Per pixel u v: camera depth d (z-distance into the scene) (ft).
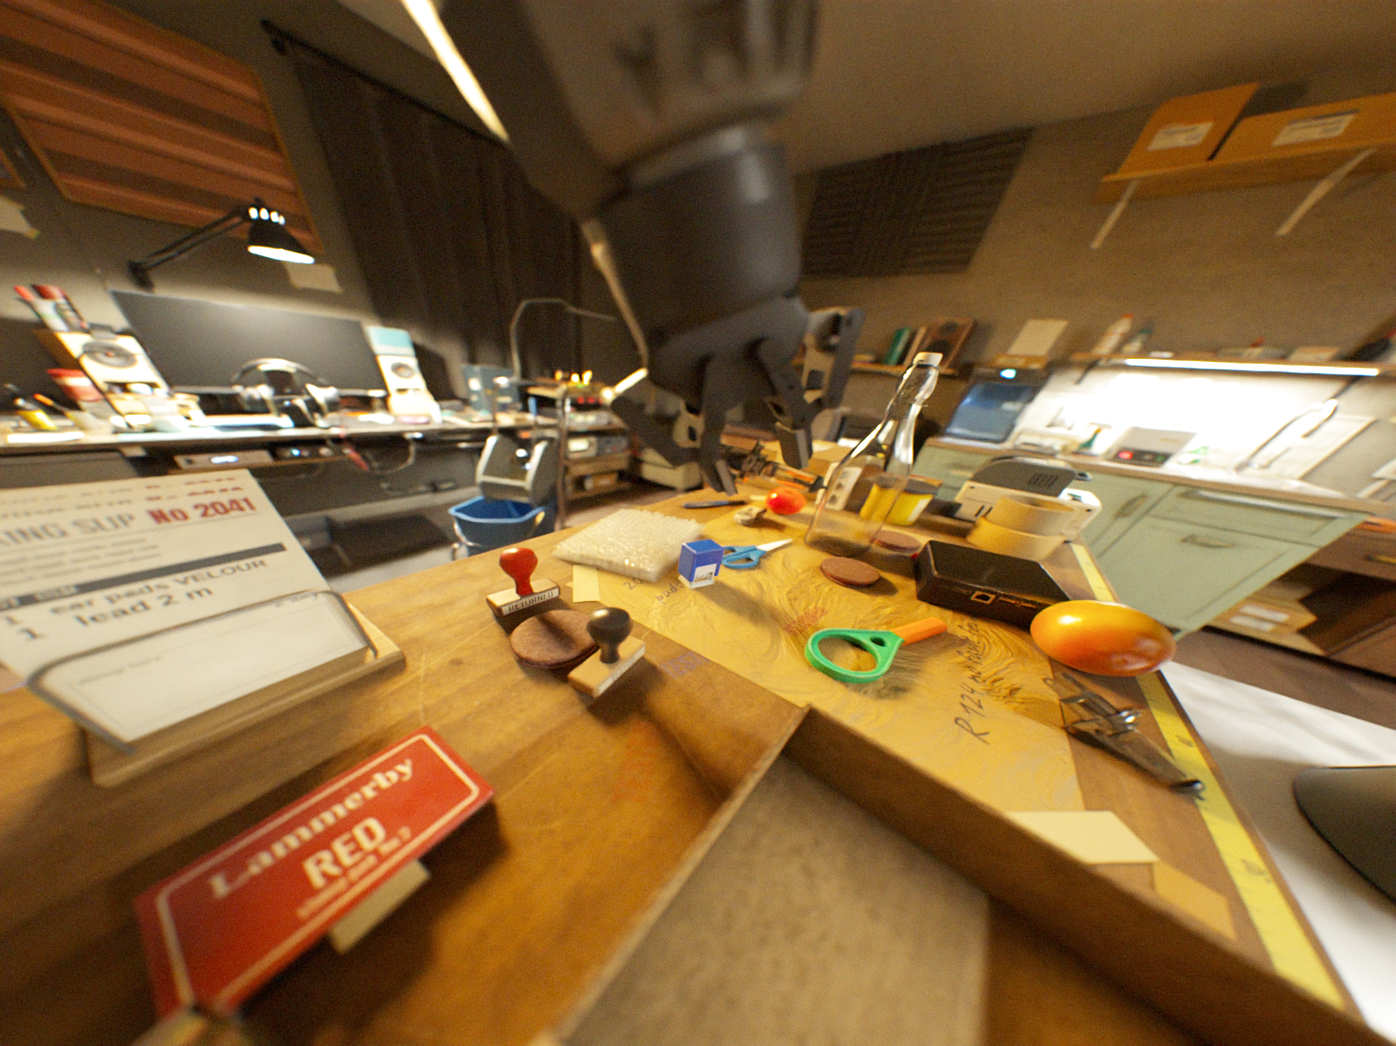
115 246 3.927
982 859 0.522
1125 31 3.720
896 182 6.010
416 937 0.459
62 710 0.528
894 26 3.887
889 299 6.808
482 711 0.757
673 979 0.439
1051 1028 0.429
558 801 0.614
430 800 0.560
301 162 4.530
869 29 3.944
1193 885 0.580
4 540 0.506
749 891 0.521
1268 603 5.140
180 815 0.552
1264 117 3.850
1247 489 4.259
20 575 0.519
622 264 0.432
